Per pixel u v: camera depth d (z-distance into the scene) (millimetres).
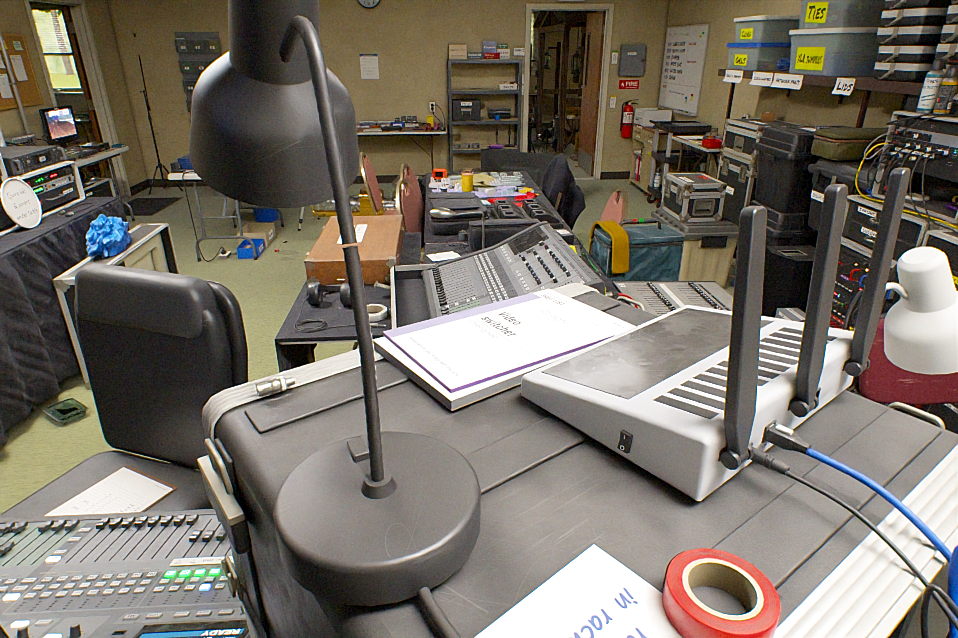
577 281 1821
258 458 498
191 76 7231
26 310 2756
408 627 351
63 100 8631
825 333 472
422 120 7628
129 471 1779
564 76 9187
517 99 7595
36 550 1053
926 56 3022
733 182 5011
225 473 507
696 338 597
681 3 6919
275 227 5972
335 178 340
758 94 5346
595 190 7477
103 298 1683
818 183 3481
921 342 799
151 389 1746
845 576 380
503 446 503
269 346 3589
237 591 622
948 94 2594
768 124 4730
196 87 419
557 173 4168
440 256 2787
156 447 1812
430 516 381
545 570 389
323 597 359
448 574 373
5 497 2388
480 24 7228
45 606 904
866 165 3282
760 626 324
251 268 4862
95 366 1796
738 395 405
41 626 850
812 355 466
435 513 383
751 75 4625
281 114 403
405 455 438
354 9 7068
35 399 2861
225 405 567
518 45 7352
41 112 5415
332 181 341
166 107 7355
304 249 5317
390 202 5510
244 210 6601
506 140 7803
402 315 2102
